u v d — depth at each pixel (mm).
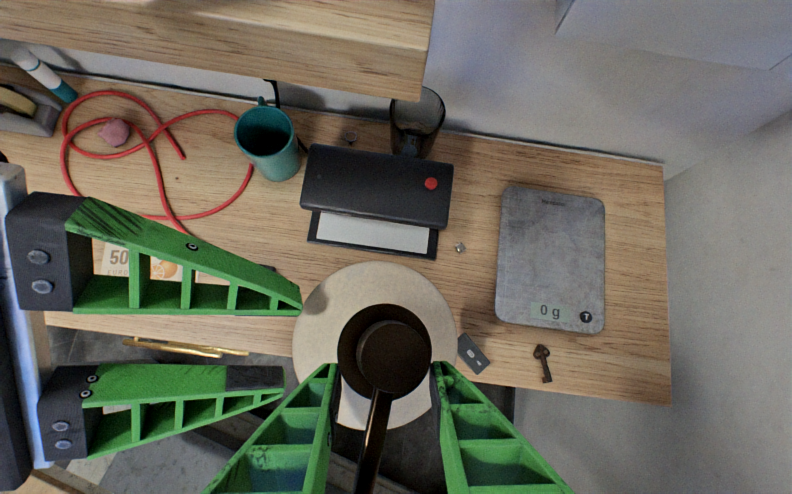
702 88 520
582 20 349
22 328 114
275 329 580
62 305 110
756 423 523
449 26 476
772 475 494
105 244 591
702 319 633
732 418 558
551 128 649
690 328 655
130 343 680
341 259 611
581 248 622
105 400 131
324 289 157
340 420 152
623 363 601
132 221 116
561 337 604
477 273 620
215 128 649
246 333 576
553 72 527
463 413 111
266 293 131
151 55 194
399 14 171
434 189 532
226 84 648
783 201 529
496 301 593
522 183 662
